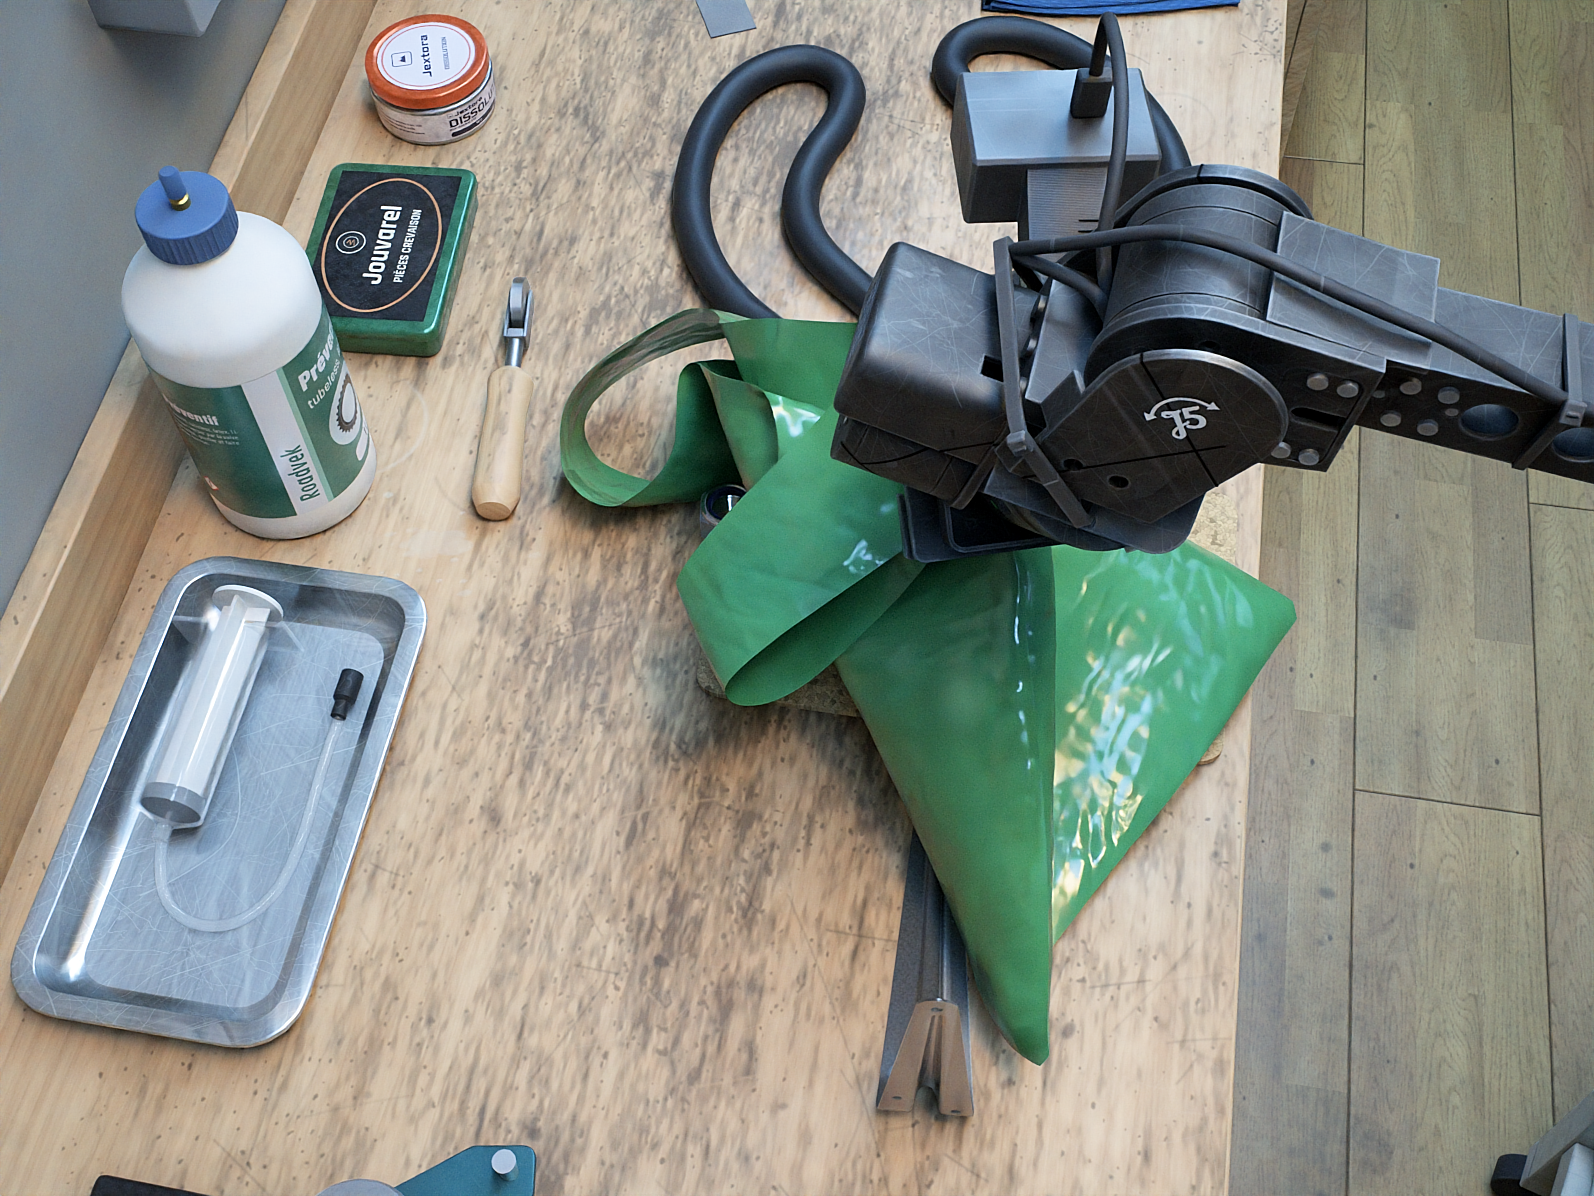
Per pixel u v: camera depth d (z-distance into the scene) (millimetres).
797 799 914
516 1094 841
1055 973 862
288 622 974
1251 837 1823
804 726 935
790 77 1169
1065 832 883
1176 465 560
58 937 874
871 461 622
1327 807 1837
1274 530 2012
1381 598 1962
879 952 870
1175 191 556
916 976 862
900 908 882
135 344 992
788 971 867
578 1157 825
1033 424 583
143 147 986
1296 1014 1727
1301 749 1872
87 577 946
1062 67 1167
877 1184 814
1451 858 1804
